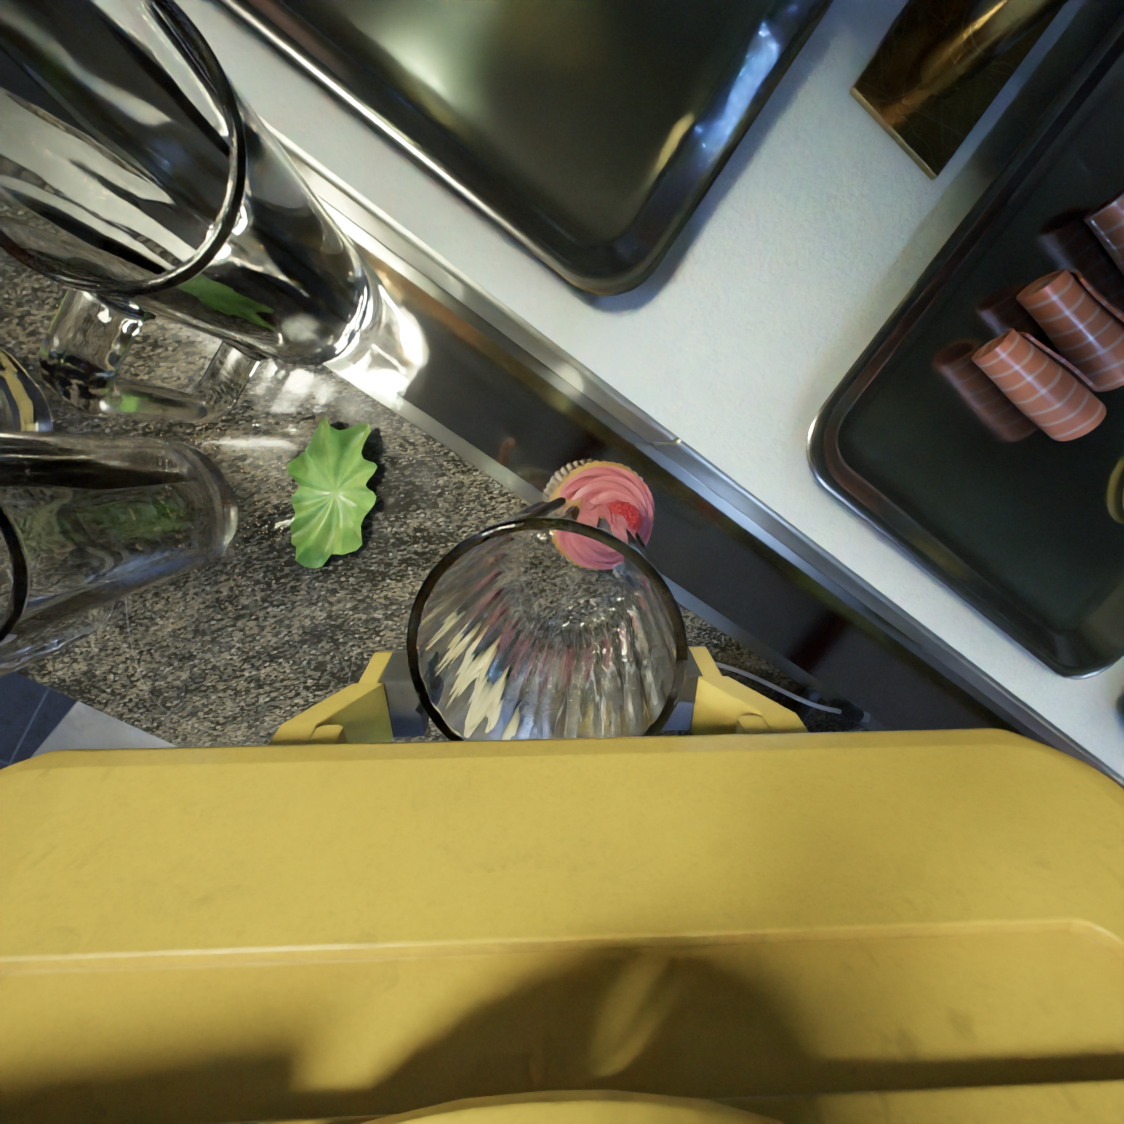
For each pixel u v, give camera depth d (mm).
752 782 87
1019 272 271
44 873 72
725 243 255
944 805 83
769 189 251
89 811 81
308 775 88
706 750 94
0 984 62
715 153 229
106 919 66
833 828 79
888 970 63
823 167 250
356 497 315
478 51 225
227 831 78
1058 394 265
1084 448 301
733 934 65
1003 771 89
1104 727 360
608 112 235
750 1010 60
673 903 68
